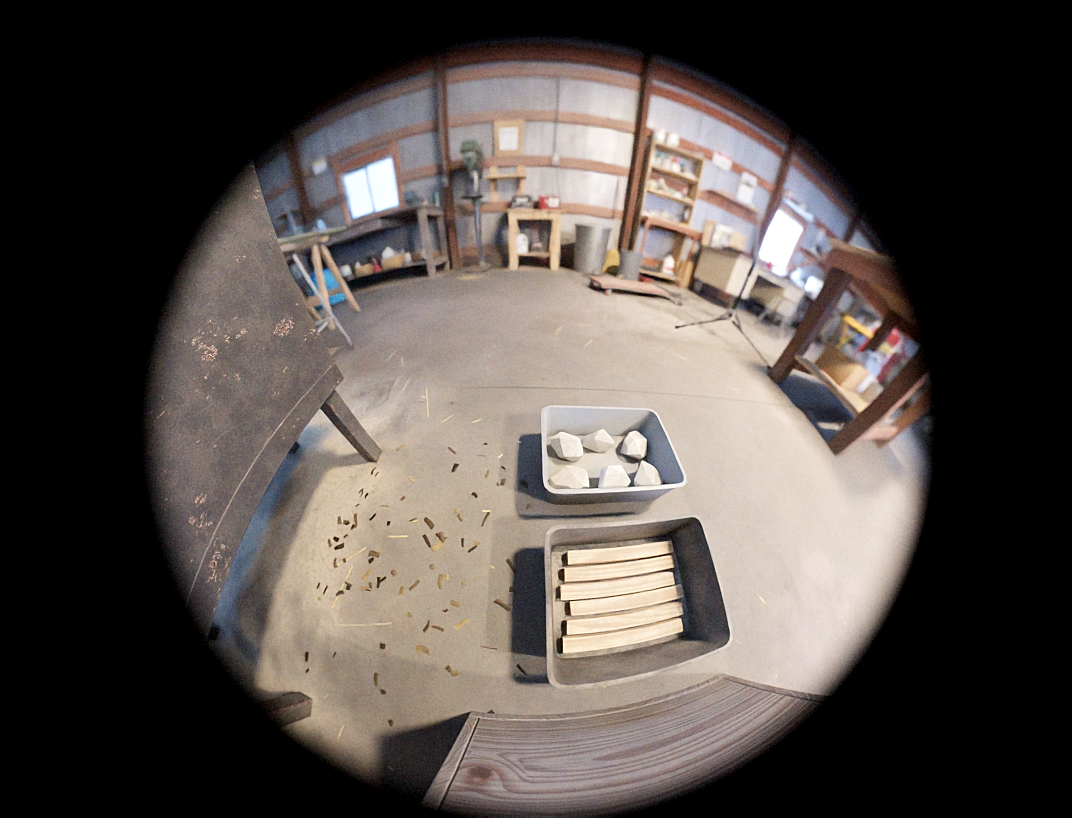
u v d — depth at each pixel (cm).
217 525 10.9
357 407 65.4
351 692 16.9
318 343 29.1
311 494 42.5
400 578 33.7
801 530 36.6
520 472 51.5
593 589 33.0
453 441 57.1
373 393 70.6
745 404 73.5
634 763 7.8
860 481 43.5
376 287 224.7
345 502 42.7
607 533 36.2
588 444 53.7
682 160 139.5
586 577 34.4
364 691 17.8
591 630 28.2
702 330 129.4
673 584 33.6
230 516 13.0
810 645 17.2
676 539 38.8
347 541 36.6
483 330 104.2
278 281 17.8
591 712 19.2
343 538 36.9
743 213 168.4
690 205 174.0
